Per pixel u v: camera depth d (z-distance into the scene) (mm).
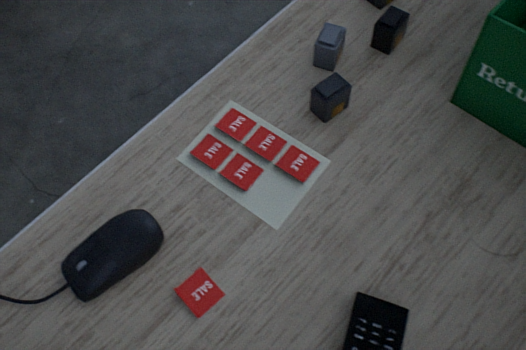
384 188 609
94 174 661
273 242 590
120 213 606
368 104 671
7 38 2139
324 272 566
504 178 600
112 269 566
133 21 2111
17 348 560
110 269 566
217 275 577
